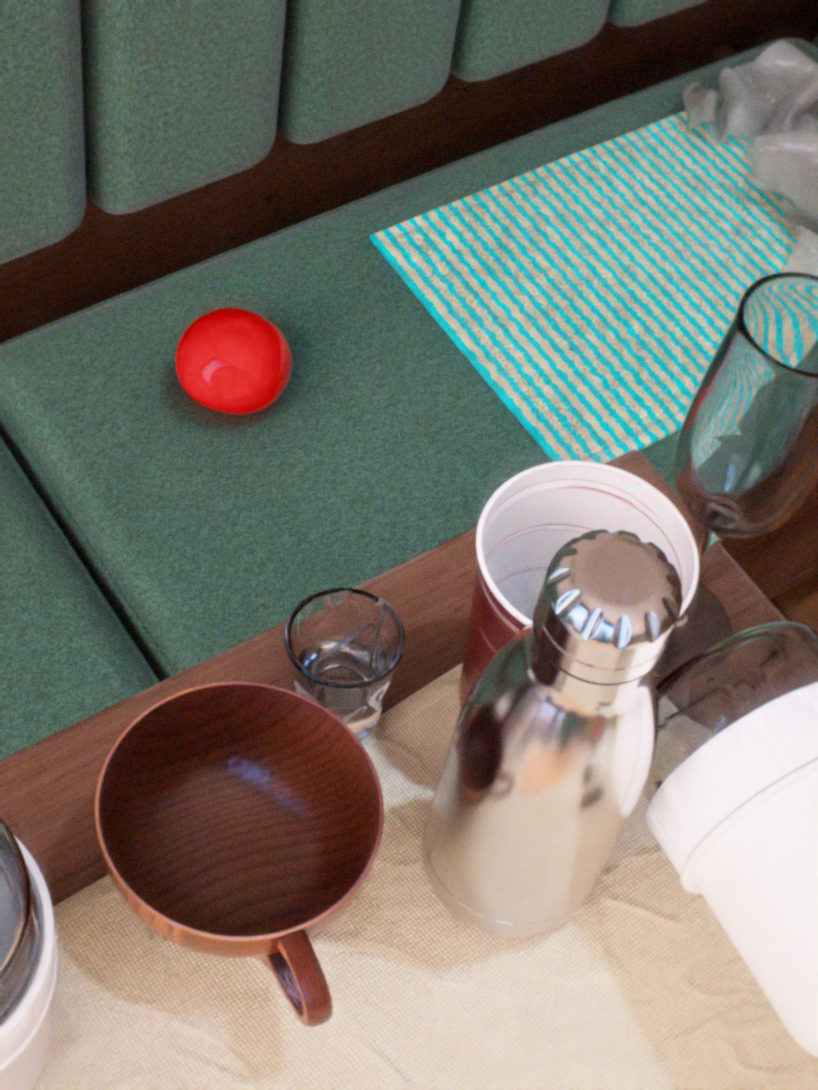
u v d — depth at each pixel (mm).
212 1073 682
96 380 1253
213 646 1133
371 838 688
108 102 1195
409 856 740
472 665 741
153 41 1162
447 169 1408
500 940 721
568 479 722
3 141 1157
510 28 1359
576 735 590
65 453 1217
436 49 1330
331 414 1248
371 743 771
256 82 1249
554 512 738
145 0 1129
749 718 640
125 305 1299
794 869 619
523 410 1255
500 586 767
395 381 1269
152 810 723
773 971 626
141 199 1278
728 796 636
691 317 1318
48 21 1098
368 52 1290
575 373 1278
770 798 630
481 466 1229
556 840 631
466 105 1526
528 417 1252
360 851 698
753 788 631
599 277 1336
